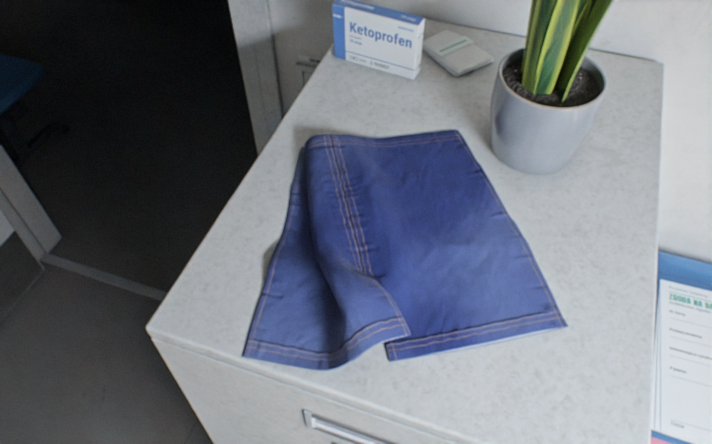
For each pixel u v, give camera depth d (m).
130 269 2.280
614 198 0.665
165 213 2.463
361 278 0.557
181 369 0.621
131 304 2.178
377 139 0.726
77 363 2.027
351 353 0.516
